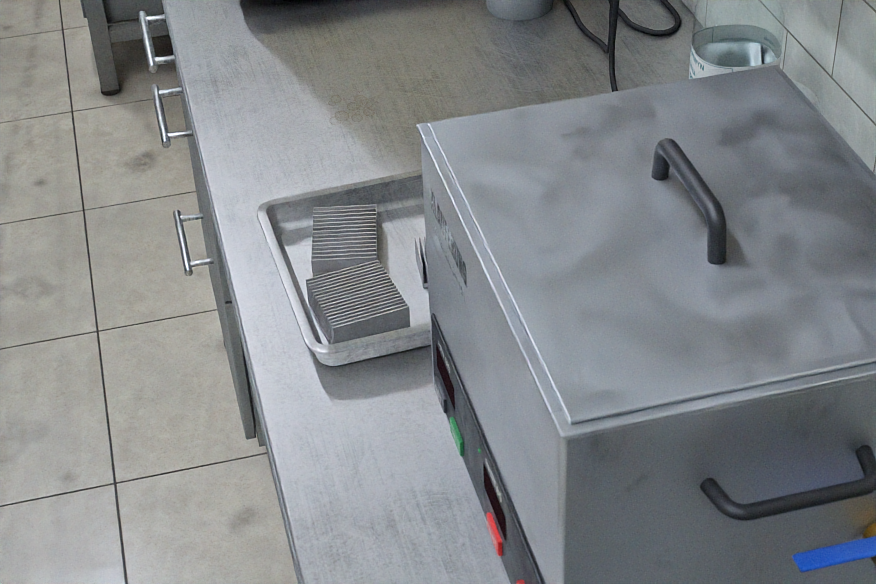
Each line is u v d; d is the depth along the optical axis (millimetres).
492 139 1069
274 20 1799
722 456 877
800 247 953
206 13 1820
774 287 922
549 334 895
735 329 892
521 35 1745
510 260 955
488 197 1012
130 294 2799
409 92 1653
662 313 907
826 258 943
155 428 2506
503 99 1633
